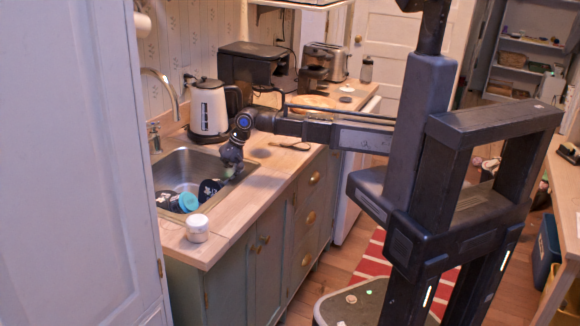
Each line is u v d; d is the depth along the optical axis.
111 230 0.819
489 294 1.381
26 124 0.591
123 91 0.752
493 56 4.914
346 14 3.407
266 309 1.701
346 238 2.583
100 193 0.765
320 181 1.914
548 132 1.097
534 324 1.589
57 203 0.679
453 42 3.203
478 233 1.155
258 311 1.592
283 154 1.580
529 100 1.138
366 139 1.284
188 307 1.169
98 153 0.740
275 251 1.618
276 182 1.401
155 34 1.500
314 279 2.256
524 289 2.257
